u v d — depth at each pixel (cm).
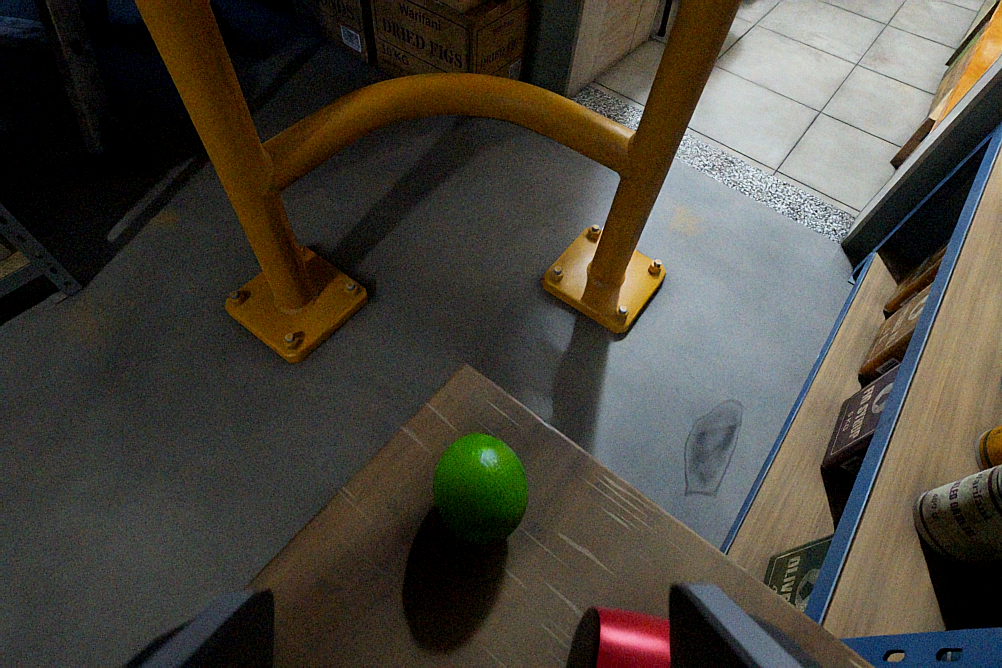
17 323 112.0
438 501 20.4
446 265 127.9
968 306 70.5
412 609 20.5
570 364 114.8
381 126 101.7
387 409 106.4
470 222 136.3
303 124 91.7
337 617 20.2
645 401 111.0
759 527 88.0
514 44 156.1
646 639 17.3
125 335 112.0
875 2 222.4
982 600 50.2
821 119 172.4
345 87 165.5
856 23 211.1
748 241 138.9
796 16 211.3
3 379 104.8
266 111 156.6
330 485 97.4
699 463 104.1
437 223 135.4
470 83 102.2
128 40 172.7
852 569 50.9
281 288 107.0
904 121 174.7
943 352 66.0
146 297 117.6
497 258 130.1
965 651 32.3
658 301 125.9
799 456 95.5
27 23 123.0
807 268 134.9
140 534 90.7
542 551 22.0
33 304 114.8
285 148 88.7
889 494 55.3
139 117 151.6
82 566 87.5
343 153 148.1
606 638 17.3
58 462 96.6
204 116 73.3
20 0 181.5
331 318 113.6
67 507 92.4
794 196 150.2
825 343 113.5
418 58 157.6
